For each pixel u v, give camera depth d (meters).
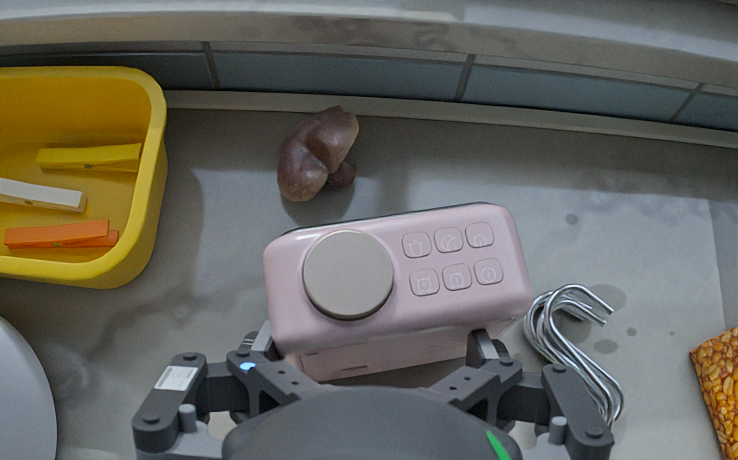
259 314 0.338
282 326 0.234
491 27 0.307
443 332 0.247
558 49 0.318
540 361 0.336
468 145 0.383
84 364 0.321
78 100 0.338
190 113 0.382
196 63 0.361
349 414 0.127
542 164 0.381
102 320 0.331
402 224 0.247
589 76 0.360
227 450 0.162
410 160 0.377
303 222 0.359
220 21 0.307
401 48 0.326
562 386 0.200
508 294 0.239
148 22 0.306
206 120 0.380
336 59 0.357
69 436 0.305
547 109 0.395
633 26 0.314
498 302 0.238
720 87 0.354
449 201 0.368
